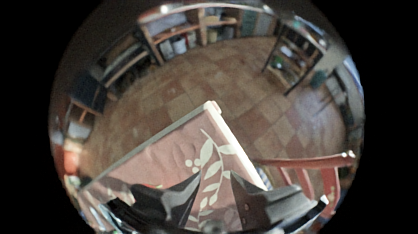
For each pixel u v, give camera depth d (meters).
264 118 0.944
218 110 0.275
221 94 1.081
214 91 1.102
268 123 0.921
